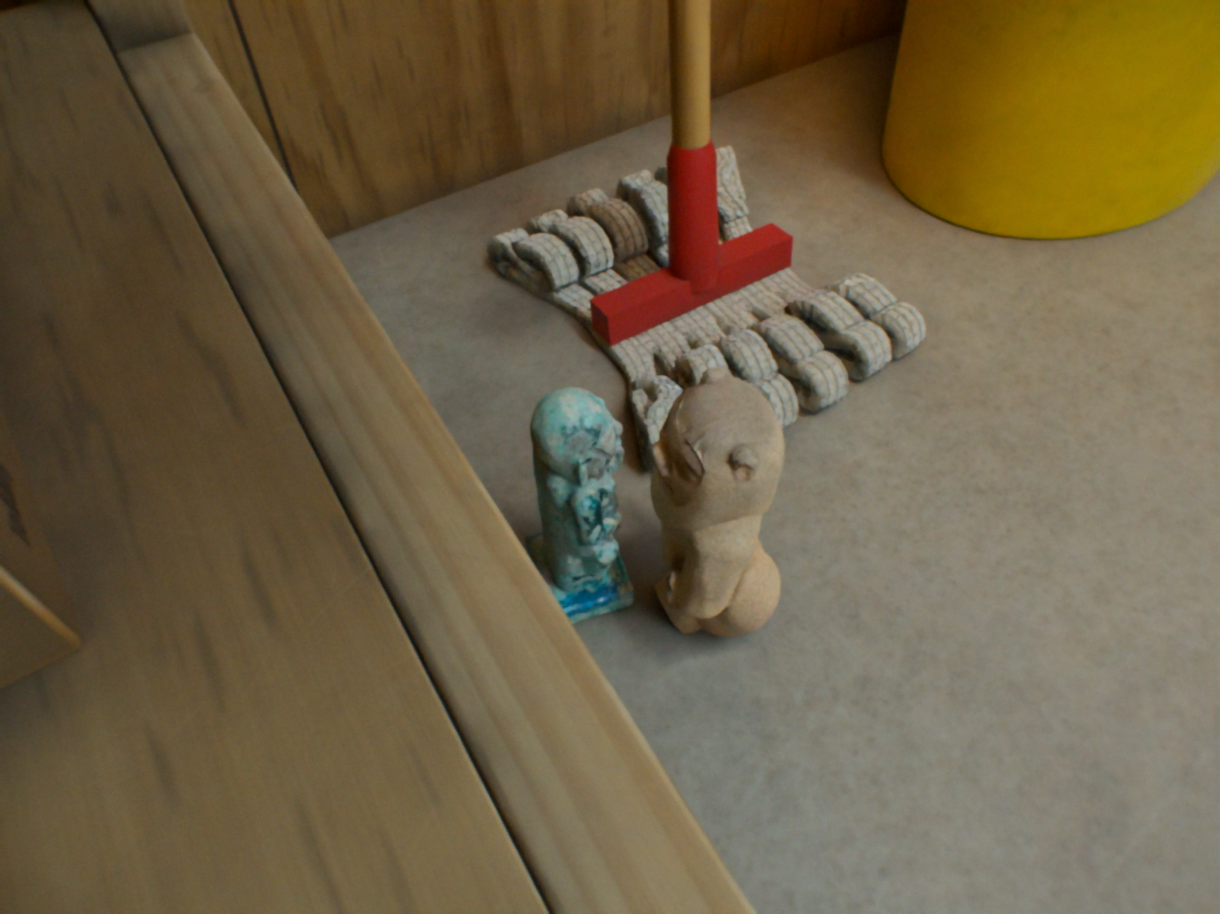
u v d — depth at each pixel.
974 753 0.436
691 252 0.575
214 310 0.276
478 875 0.177
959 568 0.497
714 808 0.423
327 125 0.616
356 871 0.178
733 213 0.660
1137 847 0.408
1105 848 0.408
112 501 0.233
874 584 0.492
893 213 0.684
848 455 0.546
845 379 0.548
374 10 0.578
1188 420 0.557
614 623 0.481
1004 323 0.611
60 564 0.222
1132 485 0.529
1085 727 0.442
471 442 0.558
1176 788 0.424
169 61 0.400
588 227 0.618
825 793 0.426
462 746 0.193
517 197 0.706
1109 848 0.408
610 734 0.212
